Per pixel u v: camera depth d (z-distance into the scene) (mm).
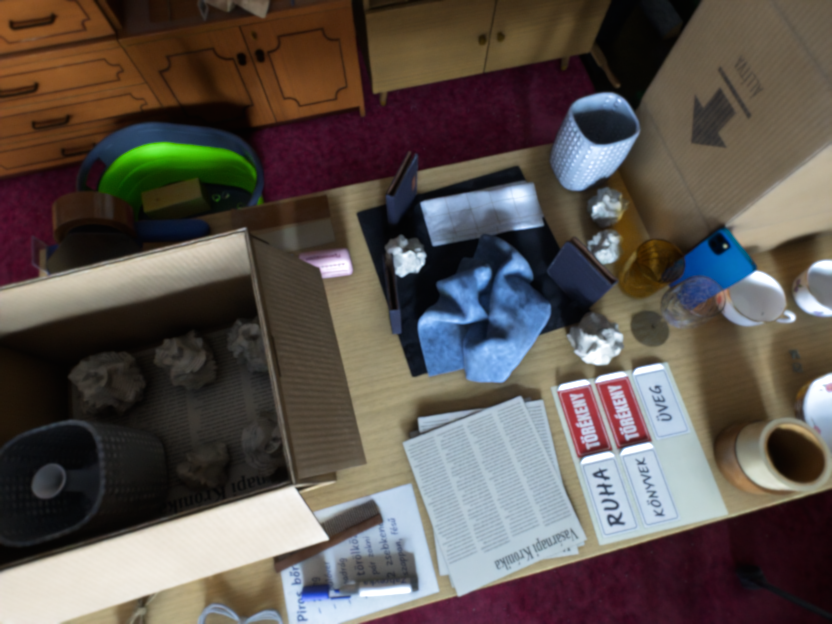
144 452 618
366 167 1776
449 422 705
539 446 692
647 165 775
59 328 628
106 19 1286
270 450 609
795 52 495
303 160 1786
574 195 849
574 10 1612
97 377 652
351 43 1518
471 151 1801
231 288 656
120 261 519
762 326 766
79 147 1638
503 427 701
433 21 1518
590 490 680
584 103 768
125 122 1588
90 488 584
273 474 627
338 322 768
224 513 448
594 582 1312
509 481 675
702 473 689
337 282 791
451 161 1785
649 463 693
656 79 708
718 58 590
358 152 1799
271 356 483
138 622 626
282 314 539
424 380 735
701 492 680
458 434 698
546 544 648
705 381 735
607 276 678
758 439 616
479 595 1301
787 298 782
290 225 828
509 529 654
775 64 519
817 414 695
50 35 1286
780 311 720
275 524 487
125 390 667
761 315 752
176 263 558
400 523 666
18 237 1674
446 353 745
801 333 762
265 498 448
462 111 1865
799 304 756
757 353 751
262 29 1401
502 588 1306
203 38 1382
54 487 545
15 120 1481
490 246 794
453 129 1836
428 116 1857
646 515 669
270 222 829
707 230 677
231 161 1596
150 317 670
